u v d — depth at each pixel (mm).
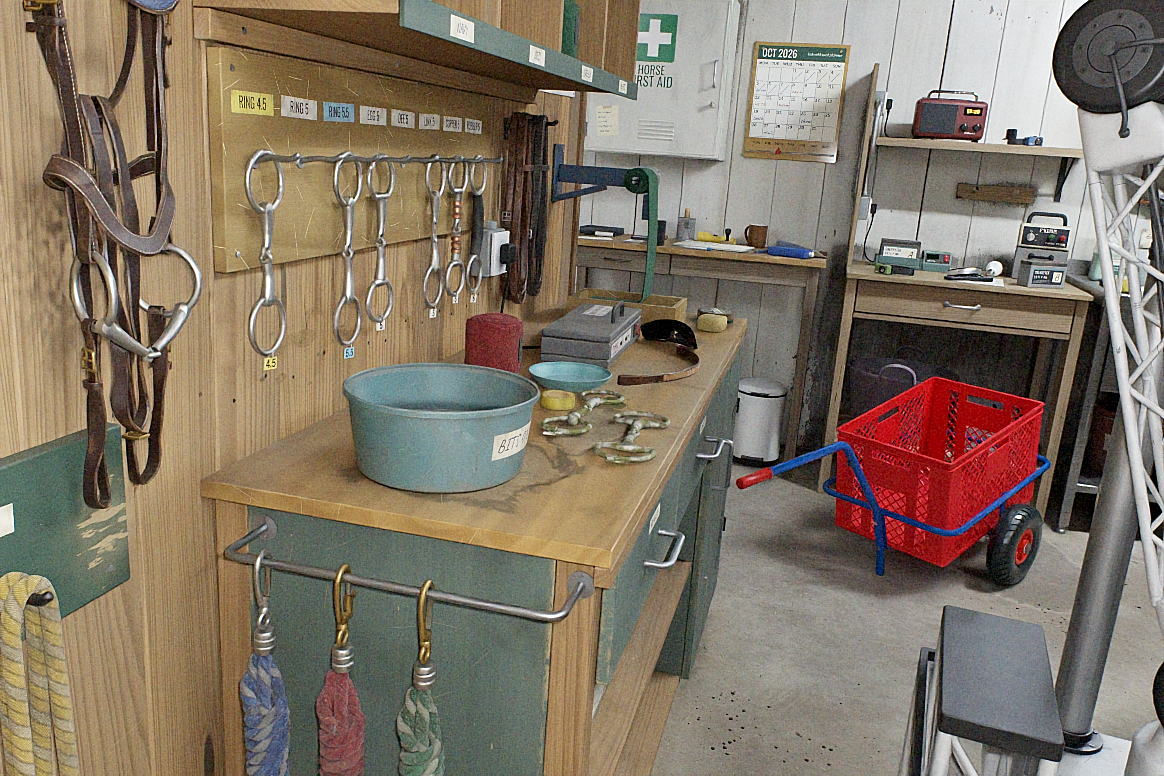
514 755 1092
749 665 2408
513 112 1912
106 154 817
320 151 1222
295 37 1129
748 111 3948
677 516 1516
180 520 1071
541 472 1194
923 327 3977
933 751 1029
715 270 3737
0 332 802
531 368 1645
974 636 1180
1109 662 2546
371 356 1482
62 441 866
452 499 1084
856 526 3054
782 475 3857
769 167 3988
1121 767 1234
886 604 2796
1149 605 2909
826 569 3009
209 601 1146
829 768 2019
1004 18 3632
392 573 1077
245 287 1133
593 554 982
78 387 895
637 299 2344
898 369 3937
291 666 1147
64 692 808
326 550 1093
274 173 1128
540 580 1028
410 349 1621
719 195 4070
